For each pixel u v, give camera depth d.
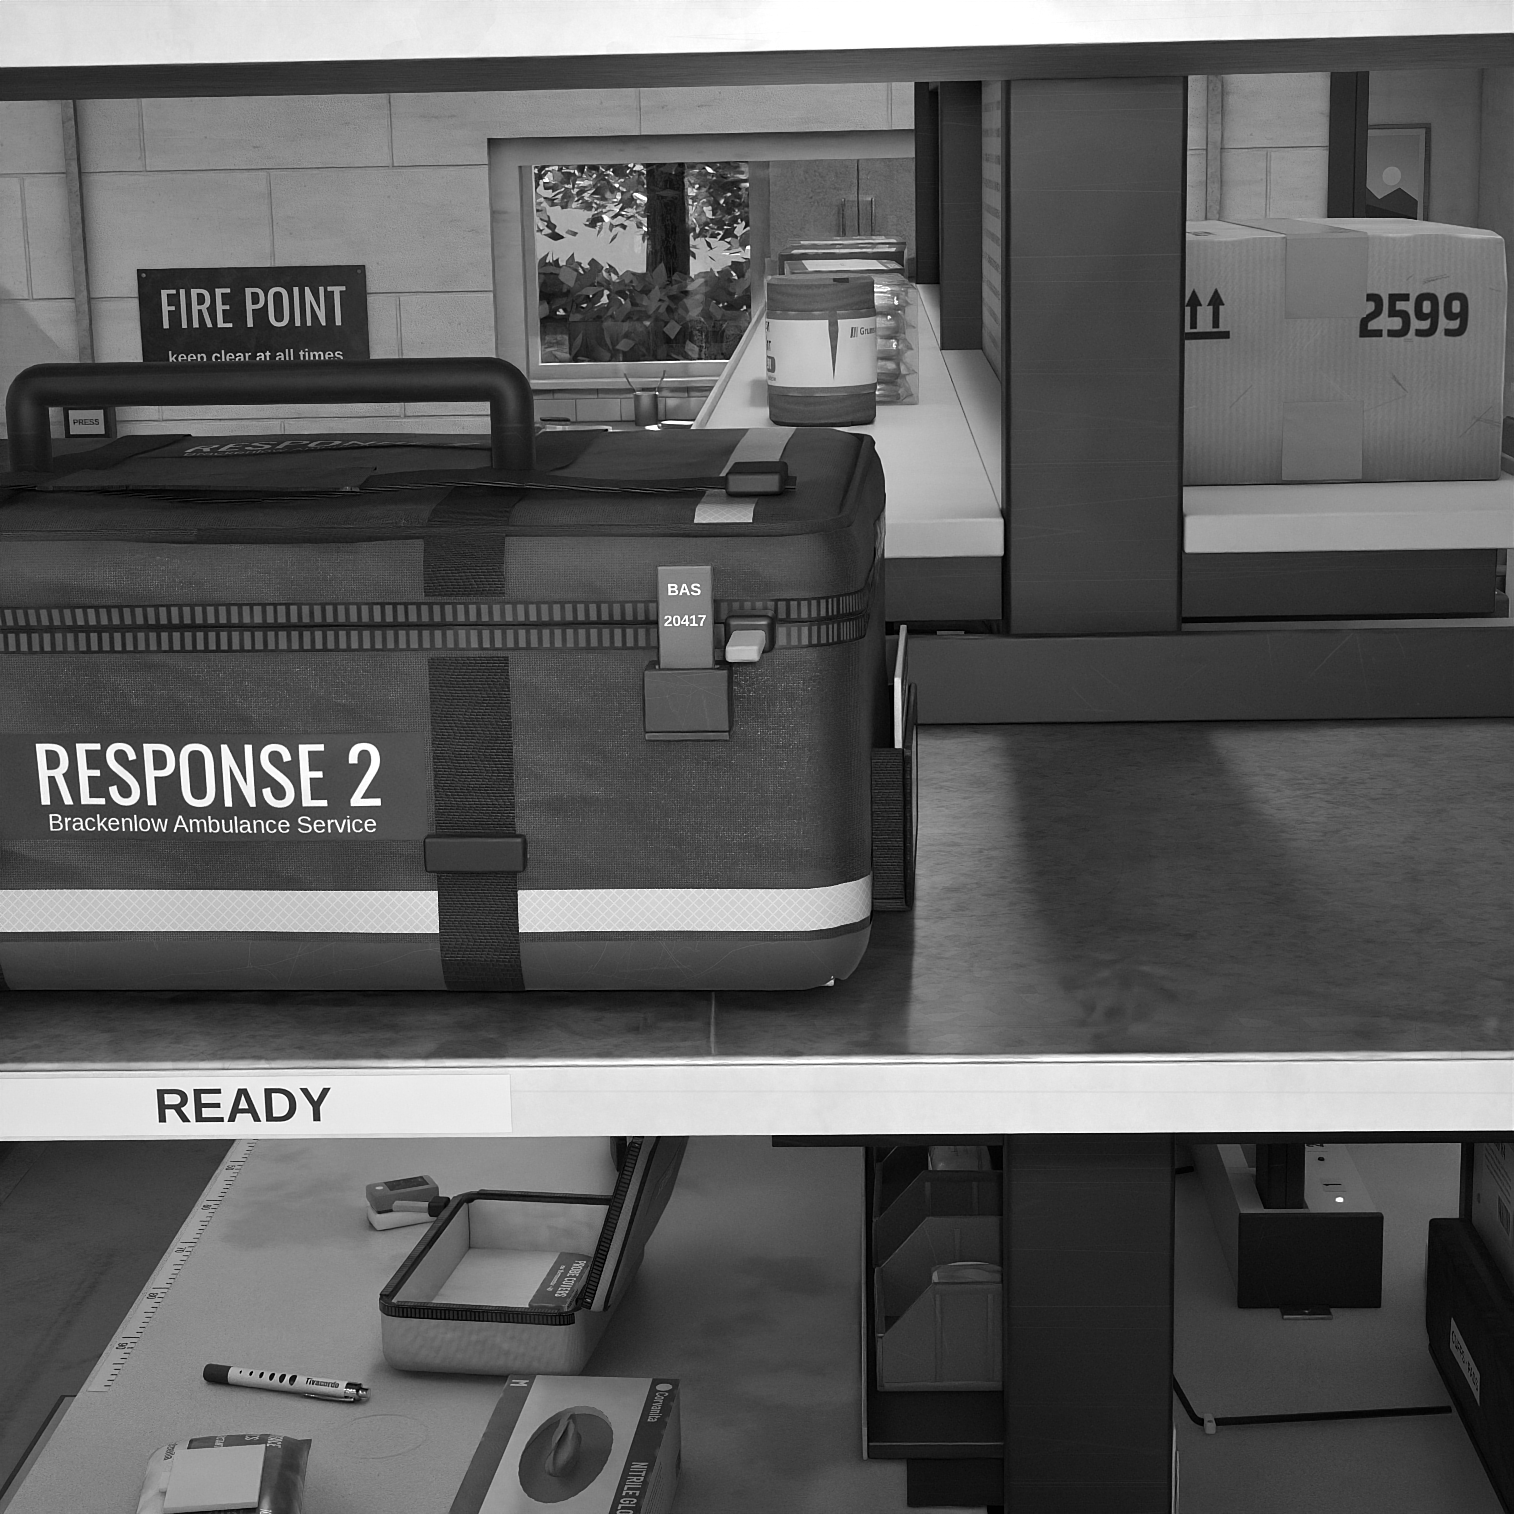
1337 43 0.961
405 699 1.039
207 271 5.132
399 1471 2.047
